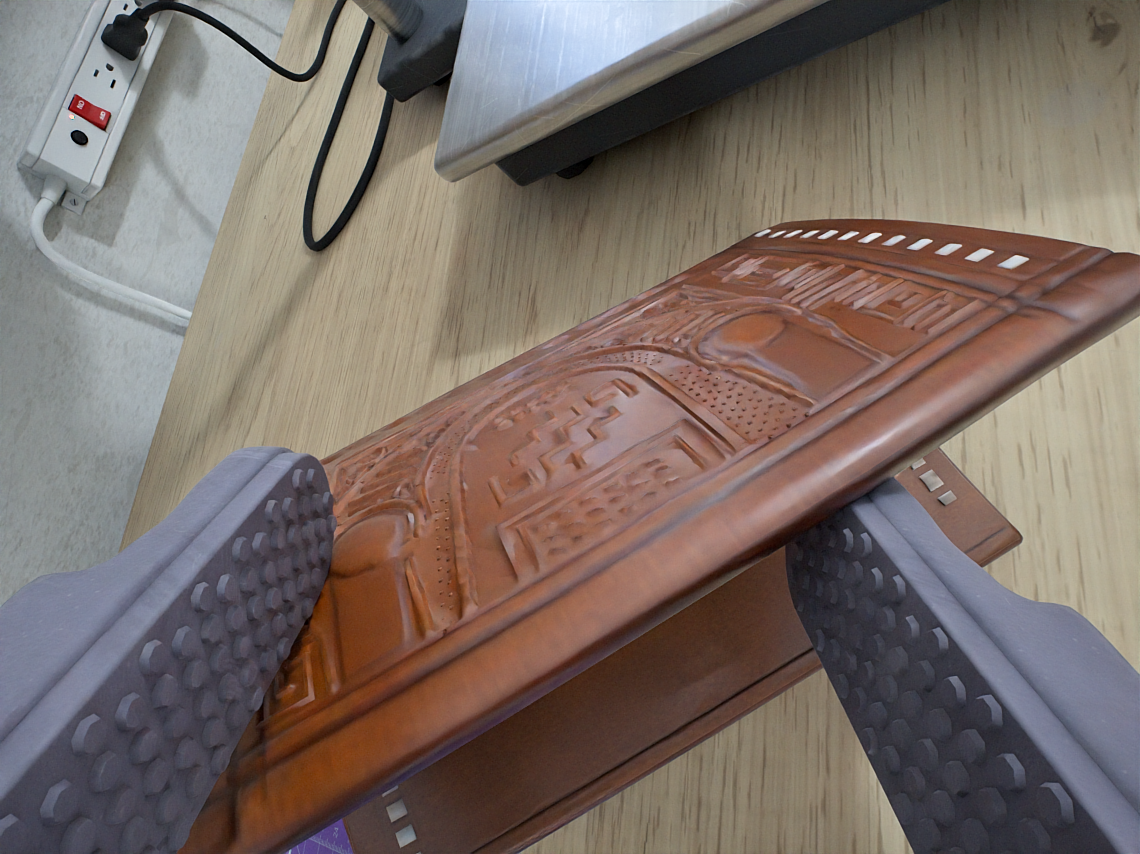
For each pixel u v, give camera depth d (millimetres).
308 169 487
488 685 74
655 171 257
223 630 67
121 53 508
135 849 52
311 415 368
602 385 112
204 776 63
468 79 262
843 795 153
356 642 84
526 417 114
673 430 94
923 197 186
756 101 236
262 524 75
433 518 100
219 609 66
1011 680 52
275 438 386
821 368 92
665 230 244
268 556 77
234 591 68
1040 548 144
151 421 539
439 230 343
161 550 63
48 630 52
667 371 108
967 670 55
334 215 432
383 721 75
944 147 187
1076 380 150
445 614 83
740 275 131
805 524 77
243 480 78
